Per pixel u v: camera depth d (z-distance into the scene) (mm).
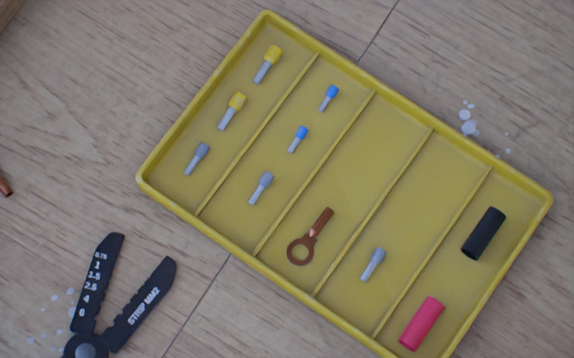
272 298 643
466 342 637
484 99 674
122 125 669
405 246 648
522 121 670
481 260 646
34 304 642
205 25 685
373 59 680
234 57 668
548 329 639
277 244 648
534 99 674
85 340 631
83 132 668
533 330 639
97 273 641
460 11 688
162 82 676
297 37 674
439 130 660
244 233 650
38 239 651
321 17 687
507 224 651
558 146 666
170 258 645
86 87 675
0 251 650
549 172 662
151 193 645
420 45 682
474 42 683
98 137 667
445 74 678
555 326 639
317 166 656
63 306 642
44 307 641
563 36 684
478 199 655
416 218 652
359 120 667
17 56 680
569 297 644
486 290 631
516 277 647
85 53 680
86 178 661
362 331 635
